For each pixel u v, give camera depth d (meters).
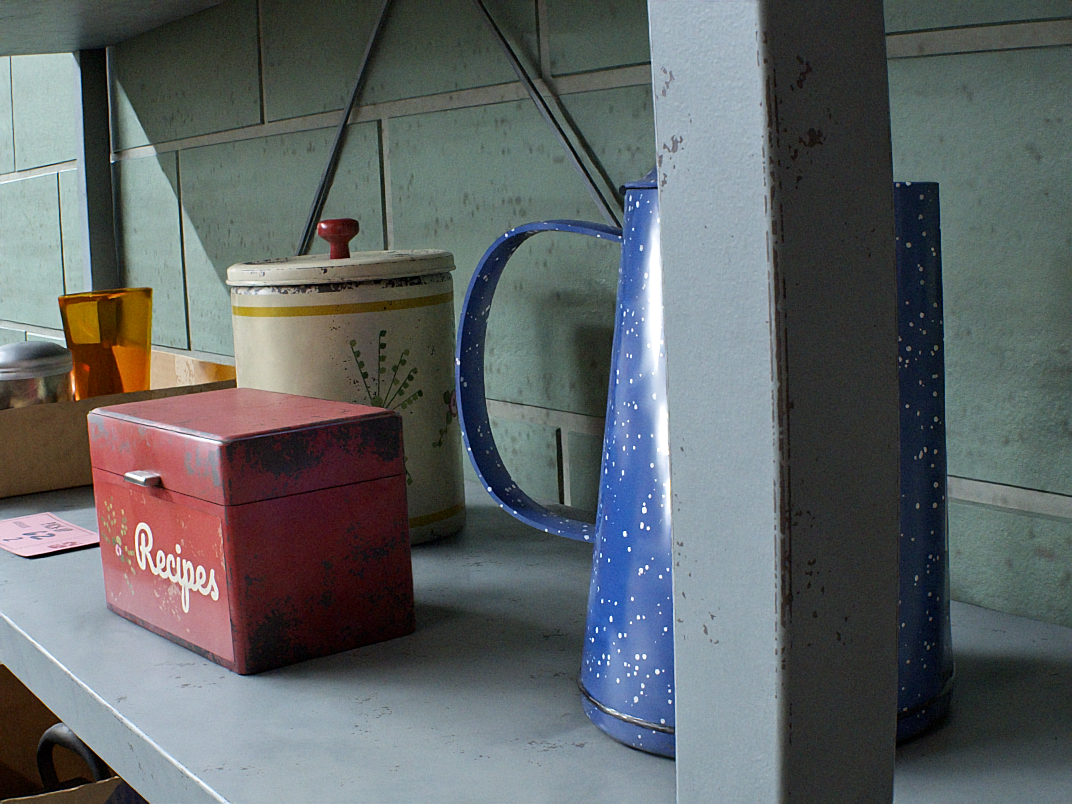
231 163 1.298
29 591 0.765
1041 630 0.610
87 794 1.135
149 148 1.472
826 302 0.242
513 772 0.500
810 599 0.247
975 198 0.636
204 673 0.620
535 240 0.926
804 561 0.245
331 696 0.586
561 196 0.897
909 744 0.498
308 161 1.170
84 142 1.533
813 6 0.235
